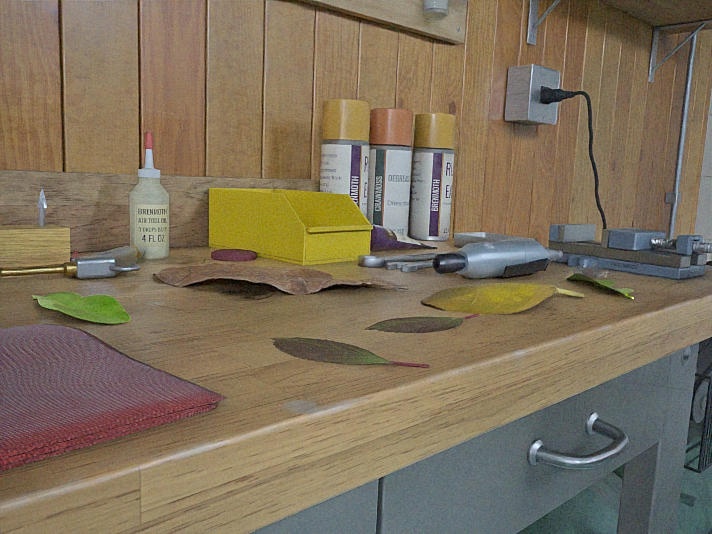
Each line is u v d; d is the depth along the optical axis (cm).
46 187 67.4
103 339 36.1
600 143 155.4
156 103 76.6
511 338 40.2
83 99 70.8
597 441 58.3
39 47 67.0
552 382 40.4
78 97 70.4
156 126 77.0
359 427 28.5
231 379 30.1
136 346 35.0
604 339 44.8
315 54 92.1
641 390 63.9
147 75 75.4
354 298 51.1
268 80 87.1
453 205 119.0
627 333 47.4
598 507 104.0
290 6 87.9
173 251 75.1
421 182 98.7
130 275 57.5
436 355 35.6
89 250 71.4
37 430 21.9
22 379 27.1
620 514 73.8
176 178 77.4
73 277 55.3
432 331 41.0
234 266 60.2
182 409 25.1
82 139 71.3
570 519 104.5
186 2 77.5
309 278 55.1
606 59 151.7
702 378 113.1
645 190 177.1
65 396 25.1
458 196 119.7
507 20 122.8
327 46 93.3
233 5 81.9
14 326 38.2
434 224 99.1
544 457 49.2
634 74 163.0
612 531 101.9
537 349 38.6
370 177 95.0
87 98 71.0
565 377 41.5
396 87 104.6
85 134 71.4
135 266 55.6
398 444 30.5
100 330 38.0
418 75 107.7
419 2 102.4
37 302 44.9
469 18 114.8
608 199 162.4
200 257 70.9
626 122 163.5
